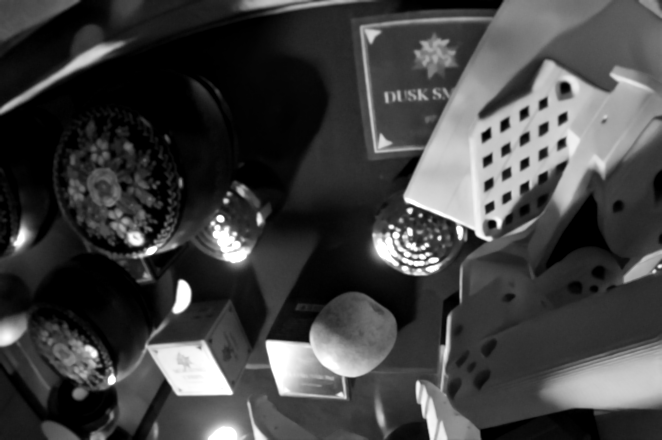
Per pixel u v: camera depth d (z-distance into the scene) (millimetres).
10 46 54
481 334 122
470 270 168
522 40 121
